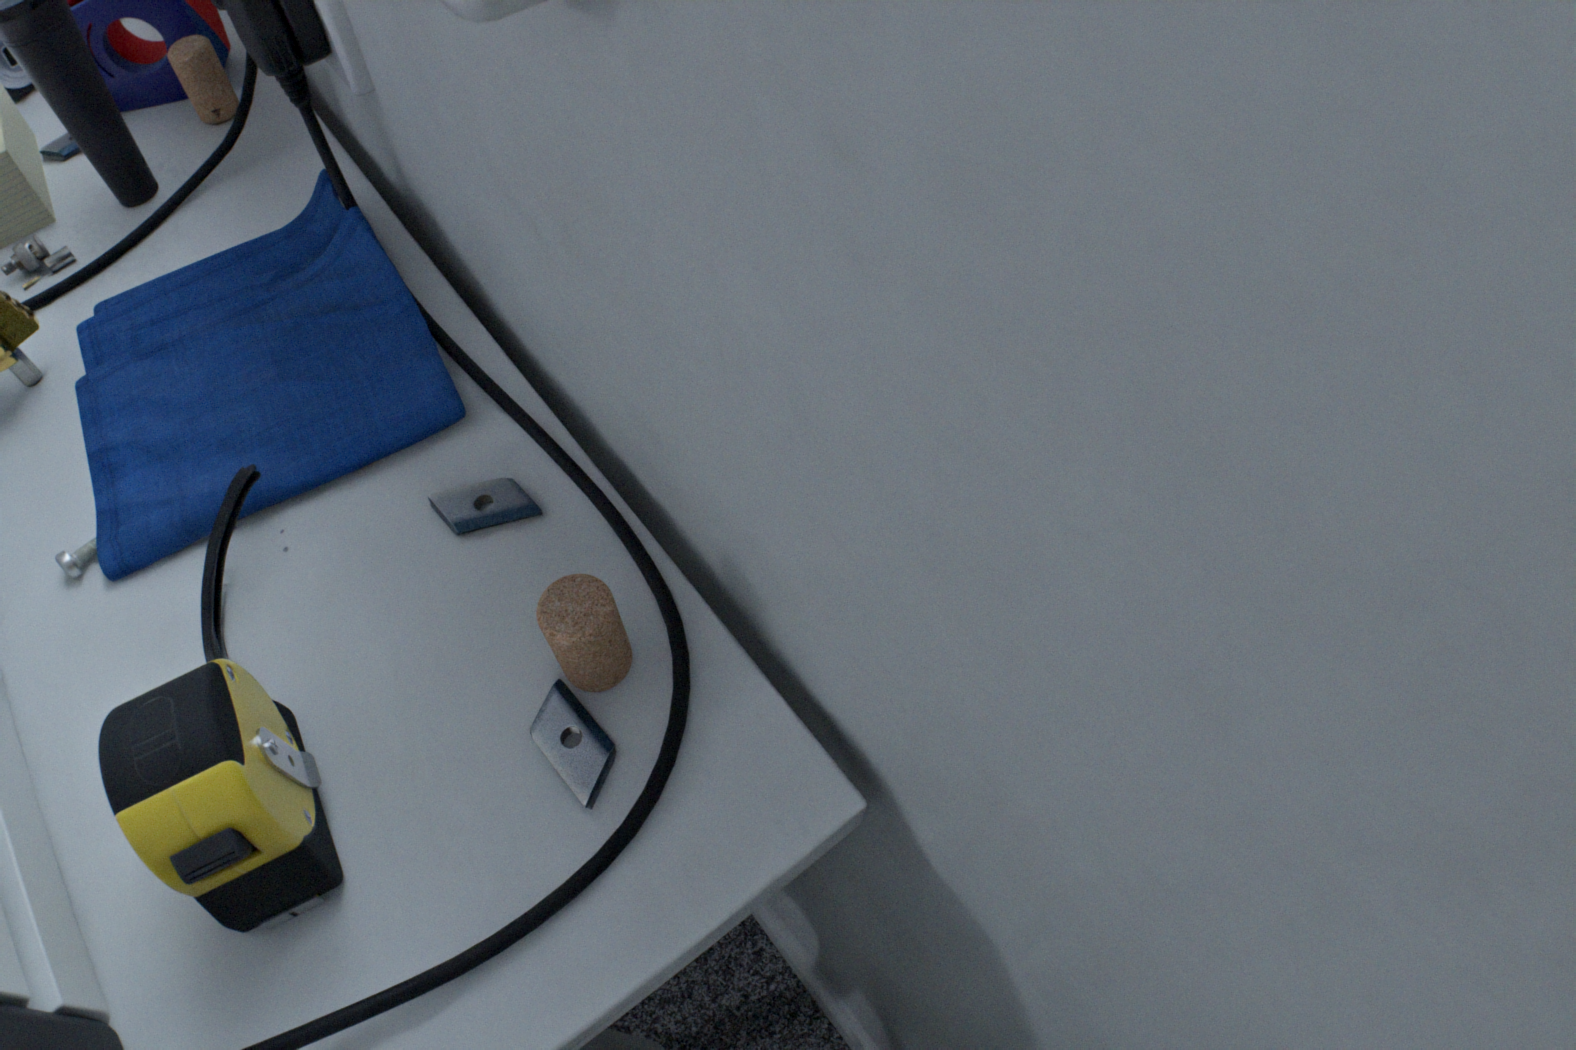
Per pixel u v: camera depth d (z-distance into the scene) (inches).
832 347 6.67
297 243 16.71
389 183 18.48
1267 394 3.75
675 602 12.95
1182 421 4.24
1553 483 2.88
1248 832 5.57
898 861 13.66
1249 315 3.61
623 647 11.80
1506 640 3.35
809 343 6.94
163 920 10.59
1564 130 2.31
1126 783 6.56
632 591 13.04
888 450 6.82
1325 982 5.69
